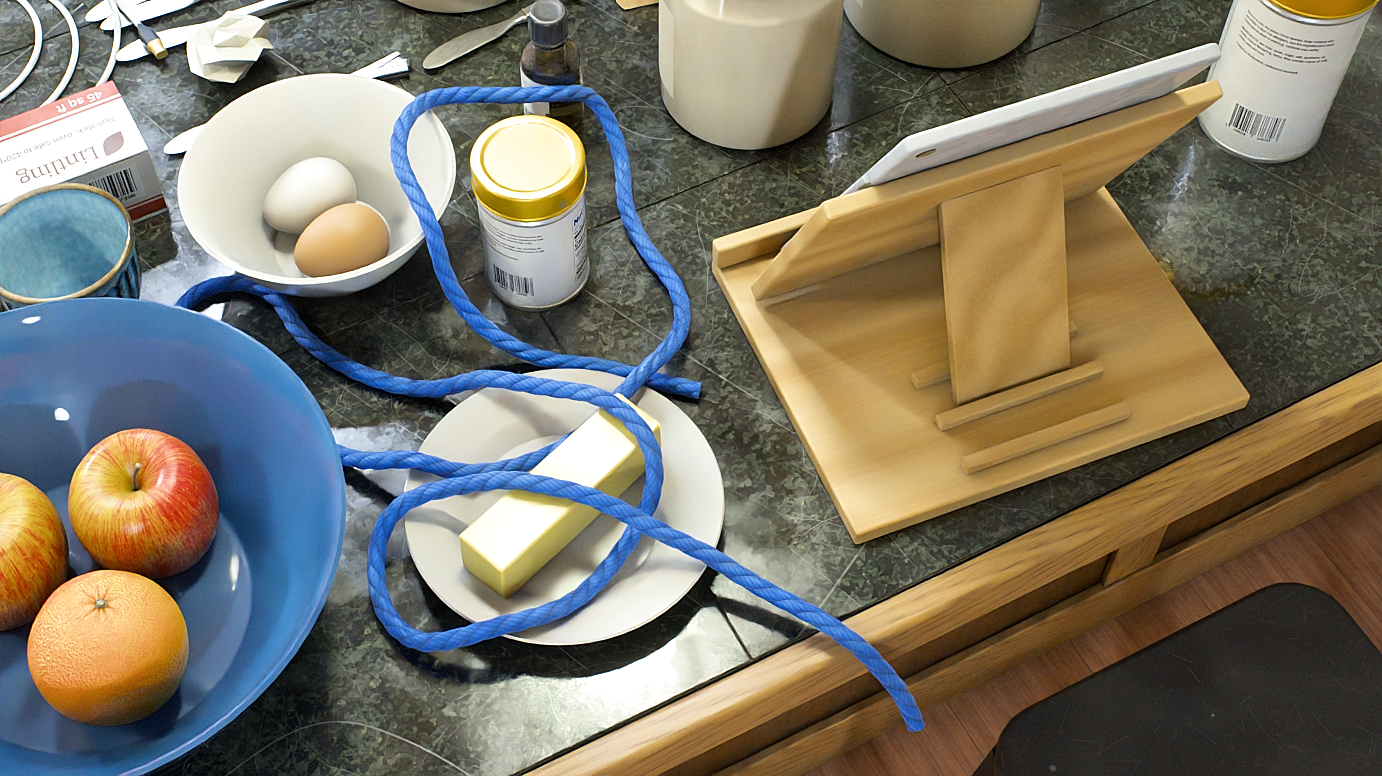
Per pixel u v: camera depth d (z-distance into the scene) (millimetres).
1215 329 1085
